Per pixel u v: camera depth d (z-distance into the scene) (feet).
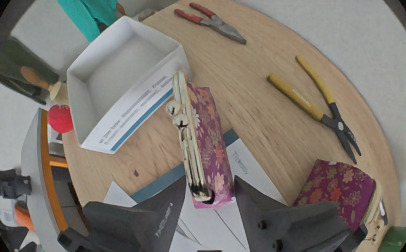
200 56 0.650
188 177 0.211
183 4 0.866
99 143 0.446
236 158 0.488
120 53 0.760
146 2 1.720
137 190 0.506
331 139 0.450
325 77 0.531
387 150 0.334
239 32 0.674
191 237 0.422
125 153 0.559
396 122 0.259
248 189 0.288
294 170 0.448
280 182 0.445
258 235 0.200
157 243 0.189
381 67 0.259
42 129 0.794
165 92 0.548
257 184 0.451
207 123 0.320
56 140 1.385
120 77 0.685
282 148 0.479
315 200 0.314
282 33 0.643
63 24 0.970
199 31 0.715
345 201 0.202
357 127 0.432
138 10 1.765
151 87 0.472
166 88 0.535
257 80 0.571
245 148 0.494
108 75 0.714
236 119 0.535
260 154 0.486
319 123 0.478
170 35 0.741
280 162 0.466
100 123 0.397
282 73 0.566
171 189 0.295
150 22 0.840
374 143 0.381
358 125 0.433
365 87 0.437
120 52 0.764
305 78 0.544
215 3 0.813
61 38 1.112
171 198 0.266
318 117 0.458
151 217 0.184
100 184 0.534
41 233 0.389
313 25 0.523
